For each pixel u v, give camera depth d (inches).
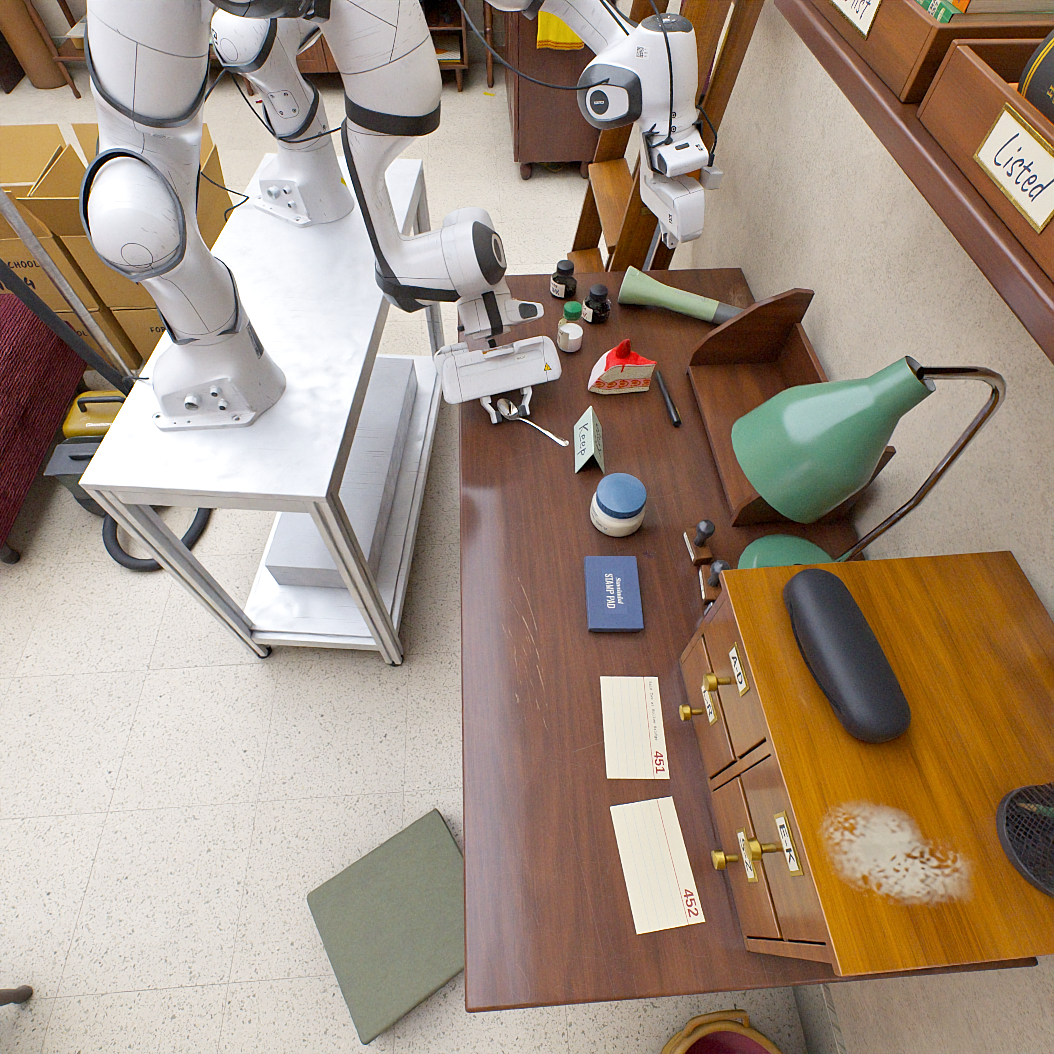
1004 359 25.90
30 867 52.03
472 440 39.85
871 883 18.20
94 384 83.29
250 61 40.76
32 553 68.76
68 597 65.83
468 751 29.20
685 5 38.91
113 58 24.61
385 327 90.27
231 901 50.82
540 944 25.08
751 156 48.90
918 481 31.51
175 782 55.80
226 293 34.72
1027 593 23.54
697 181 37.93
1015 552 25.83
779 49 43.62
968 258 27.56
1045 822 17.29
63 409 72.86
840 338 37.82
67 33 121.17
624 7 89.71
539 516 36.64
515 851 26.92
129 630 63.83
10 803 54.72
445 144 119.99
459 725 58.83
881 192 33.30
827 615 21.21
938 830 19.00
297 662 62.11
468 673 31.30
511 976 24.50
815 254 40.20
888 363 33.41
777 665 21.86
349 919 46.67
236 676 61.26
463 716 30.14
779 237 44.95
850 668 20.19
